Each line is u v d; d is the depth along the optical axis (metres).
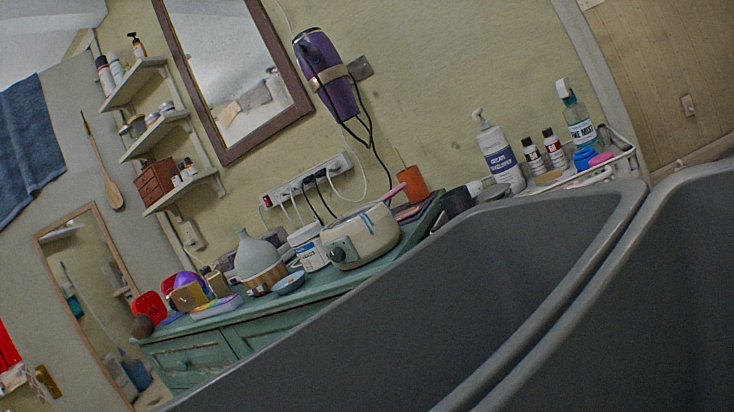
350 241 0.724
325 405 0.410
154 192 1.365
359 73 1.091
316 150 1.213
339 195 1.106
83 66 1.481
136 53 1.265
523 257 0.477
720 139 1.795
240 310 0.866
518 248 0.478
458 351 0.487
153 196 1.374
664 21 1.776
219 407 0.359
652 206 0.255
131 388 1.360
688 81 1.811
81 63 1.477
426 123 1.071
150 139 1.347
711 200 0.241
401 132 1.103
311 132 1.203
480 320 0.504
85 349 1.299
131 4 1.348
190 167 1.293
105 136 1.508
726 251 0.239
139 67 1.241
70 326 1.286
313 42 0.946
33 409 1.896
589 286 0.218
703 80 1.763
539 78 0.930
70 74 1.444
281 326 0.851
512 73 0.953
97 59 1.360
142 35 1.363
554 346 0.189
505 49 0.942
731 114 1.726
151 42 1.352
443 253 0.494
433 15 0.982
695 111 1.838
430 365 0.469
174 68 1.339
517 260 0.487
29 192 1.235
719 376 0.260
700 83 1.778
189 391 0.357
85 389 1.252
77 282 1.339
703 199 0.247
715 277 0.252
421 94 1.054
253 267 0.884
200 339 0.991
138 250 1.513
